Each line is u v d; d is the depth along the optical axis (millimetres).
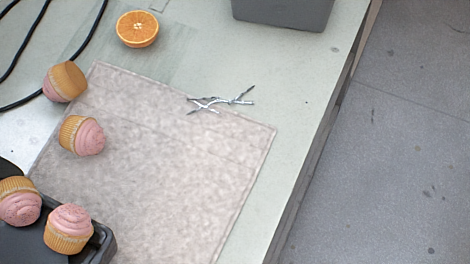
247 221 993
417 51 2262
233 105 1084
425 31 2303
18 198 865
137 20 1113
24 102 1059
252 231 986
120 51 1119
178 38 1139
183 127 1055
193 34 1144
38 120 1050
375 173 2040
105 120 1052
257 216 998
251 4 1109
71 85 1024
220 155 1036
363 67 2218
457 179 2047
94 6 1159
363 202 1993
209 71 1111
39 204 886
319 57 1138
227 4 1179
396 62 2236
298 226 1945
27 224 888
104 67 1098
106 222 975
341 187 2011
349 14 1184
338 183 2017
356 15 1184
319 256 1907
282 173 1033
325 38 1157
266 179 1027
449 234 1962
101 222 974
